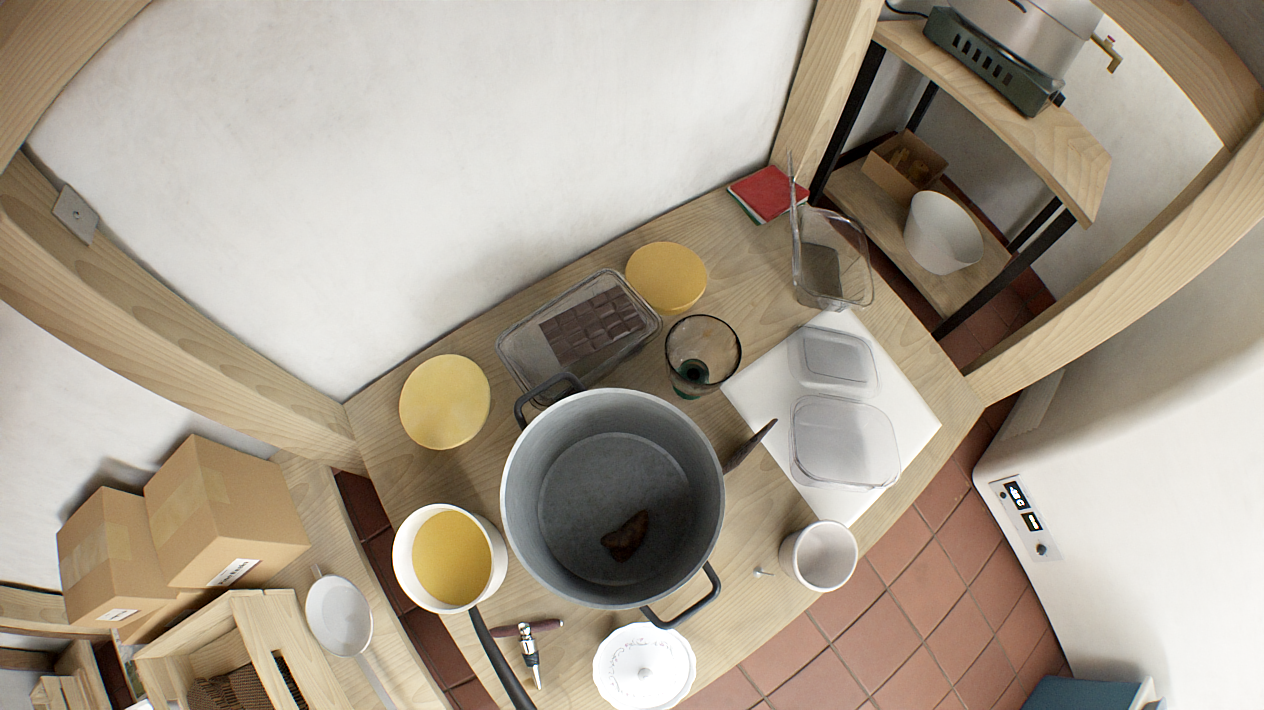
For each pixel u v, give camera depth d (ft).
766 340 2.052
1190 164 0.888
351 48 0.810
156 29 0.377
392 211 1.350
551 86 1.320
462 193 1.491
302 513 1.701
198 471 1.156
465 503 1.755
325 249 1.273
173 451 1.305
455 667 1.988
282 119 0.831
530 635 1.489
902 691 1.841
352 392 1.978
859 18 1.375
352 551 1.647
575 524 1.716
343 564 1.619
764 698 1.921
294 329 1.428
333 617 1.496
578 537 1.694
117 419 0.951
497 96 1.235
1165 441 0.842
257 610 1.221
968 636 1.931
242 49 0.599
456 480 1.794
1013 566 2.083
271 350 1.412
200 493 1.122
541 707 1.412
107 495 0.885
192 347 0.904
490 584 1.444
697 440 1.366
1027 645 1.816
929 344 2.044
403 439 1.863
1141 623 0.943
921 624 2.011
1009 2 1.042
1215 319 0.620
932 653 1.927
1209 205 0.408
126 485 1.146
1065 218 1.299
